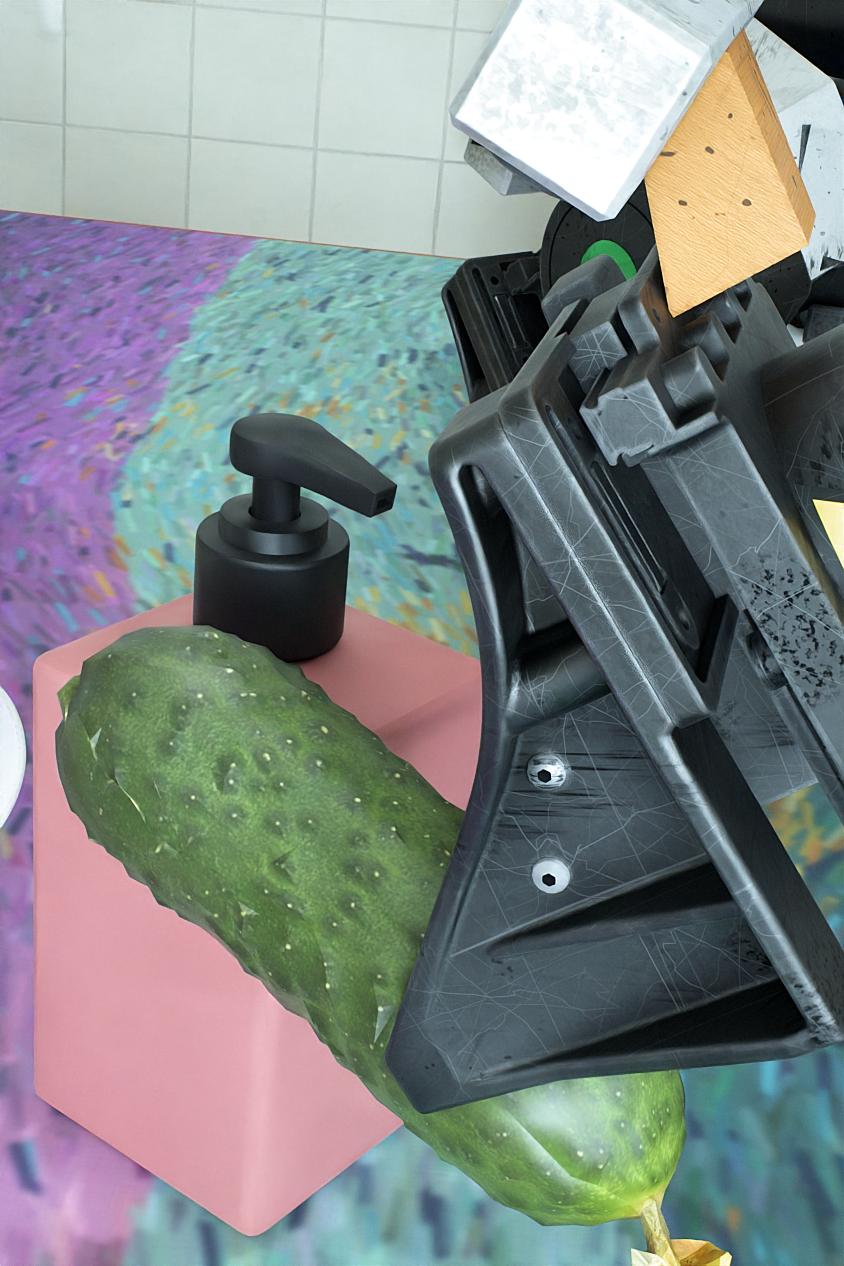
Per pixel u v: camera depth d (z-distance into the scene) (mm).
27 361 1001
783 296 544
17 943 555
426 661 449
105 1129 478
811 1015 271
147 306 1101
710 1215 478
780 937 268
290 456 413
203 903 345
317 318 1107
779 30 555
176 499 854
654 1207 326
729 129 268
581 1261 461
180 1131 458
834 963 282
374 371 1031
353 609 475
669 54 236
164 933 439
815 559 270
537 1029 306
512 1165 321
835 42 540
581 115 241
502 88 242
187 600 471
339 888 336
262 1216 454
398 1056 317
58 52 2276
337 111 2289
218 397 976
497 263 655
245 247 1227
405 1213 470
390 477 898
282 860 339
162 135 2313
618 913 286
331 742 350
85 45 2270
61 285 1123
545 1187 321
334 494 411
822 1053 540
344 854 337
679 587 277
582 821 288
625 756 282
